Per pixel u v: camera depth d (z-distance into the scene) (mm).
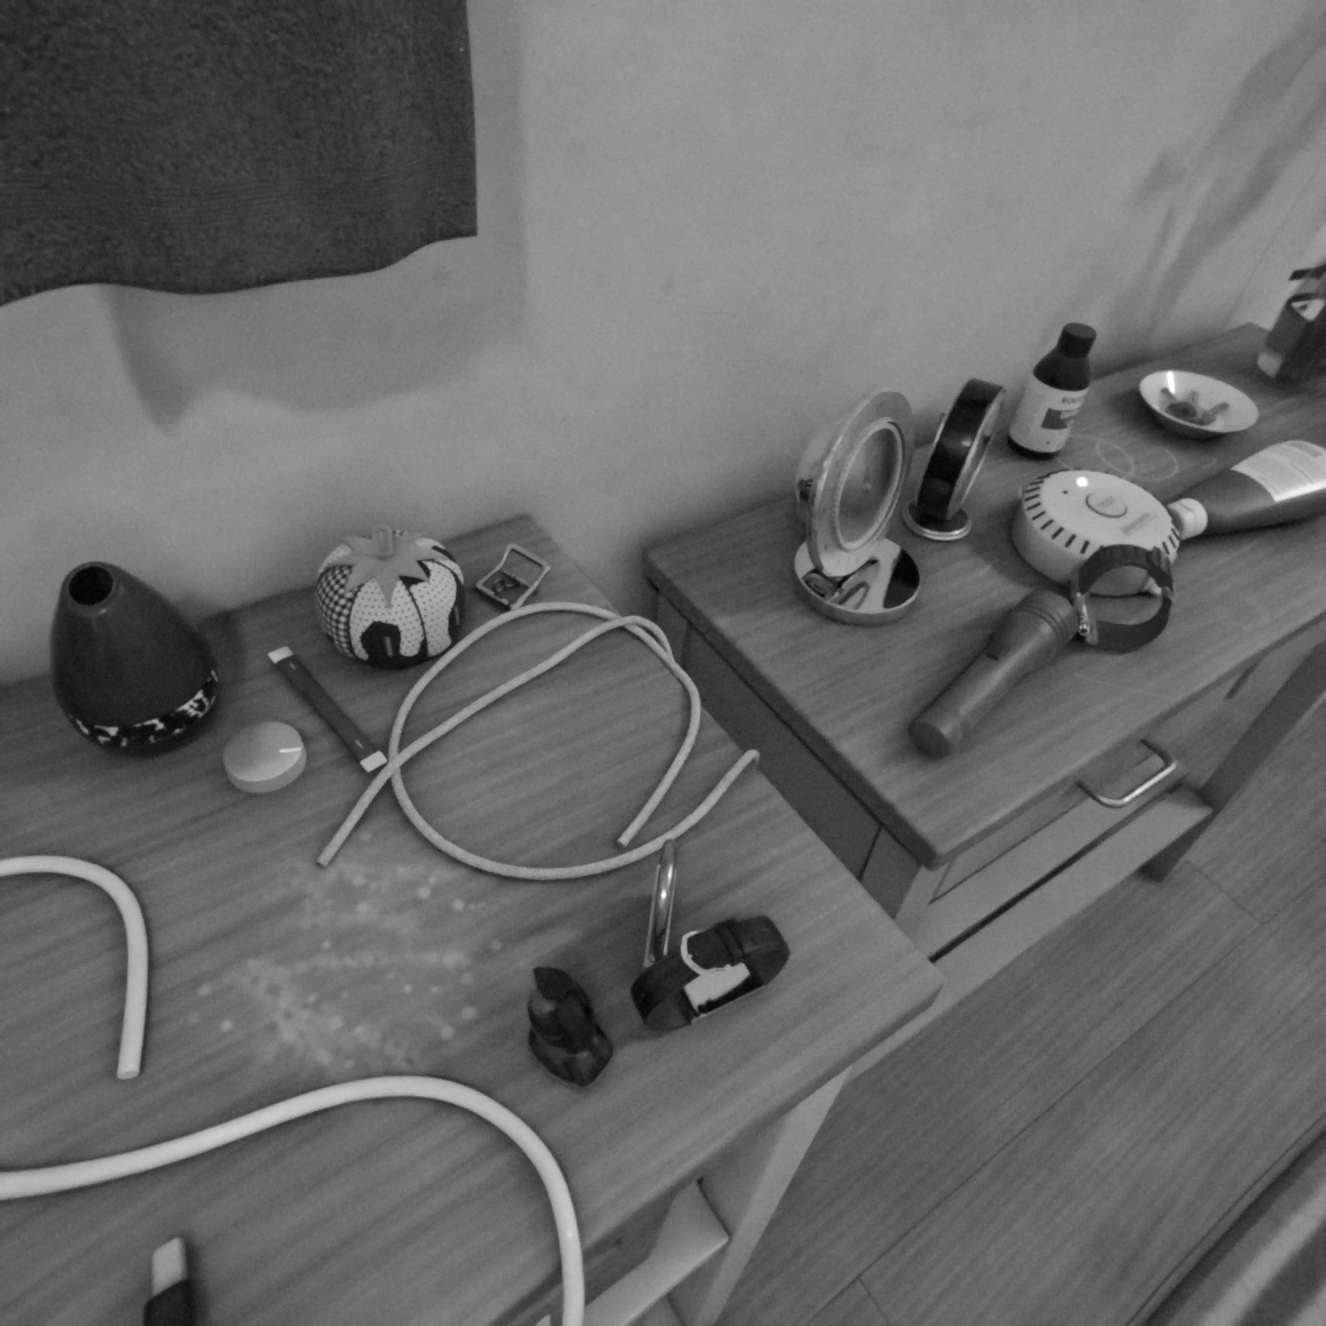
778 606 727
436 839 487
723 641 707
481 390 603
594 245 584
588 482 708
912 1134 1199
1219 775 1322
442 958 450
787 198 647
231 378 509
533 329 597
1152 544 745
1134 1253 1134
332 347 530
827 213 676
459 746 537
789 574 754
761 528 793
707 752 547
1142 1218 1158
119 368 475
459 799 512
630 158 561
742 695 758
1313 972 1401
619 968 453
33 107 336
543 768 530
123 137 346
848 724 649
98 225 363
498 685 570
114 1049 412
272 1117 390
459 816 505
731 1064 426
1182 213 941
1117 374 1020
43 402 466
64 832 481
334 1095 397
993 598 752
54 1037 414
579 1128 403
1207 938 1424
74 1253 366
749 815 519
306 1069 411
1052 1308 1089
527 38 487
